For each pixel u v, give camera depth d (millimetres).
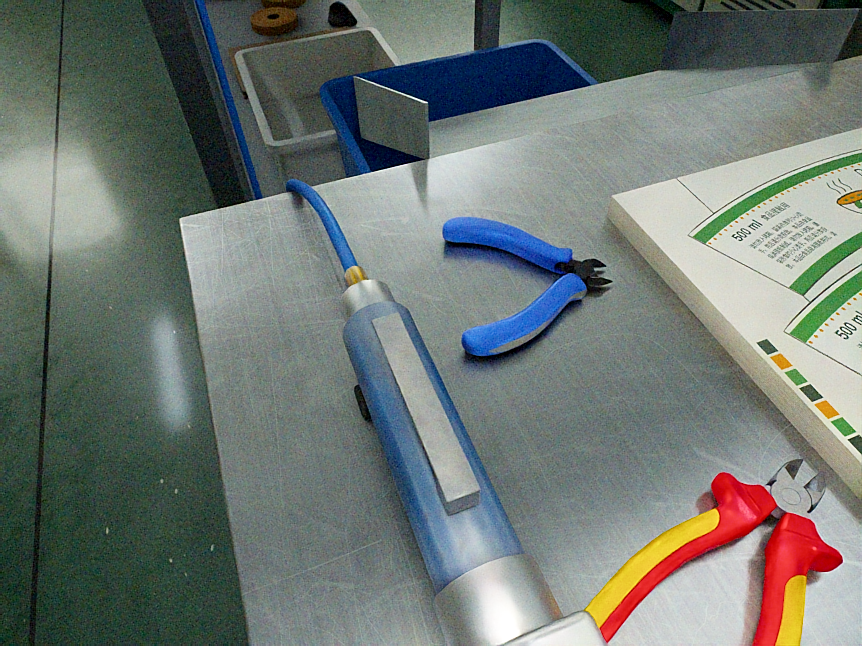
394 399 310
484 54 1138
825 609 290
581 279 423
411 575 304
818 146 504
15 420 1332
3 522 1181
